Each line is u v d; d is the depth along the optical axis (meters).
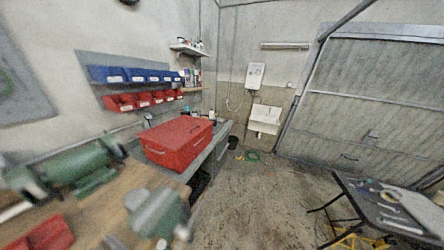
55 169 0.347
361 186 0.731
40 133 0.411
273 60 1.491
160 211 0.285
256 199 1.334
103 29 0.514
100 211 0.392
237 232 1.021
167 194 0.328
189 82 1.128
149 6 0.677
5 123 0.321
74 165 0.388
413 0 0.817
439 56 0.889
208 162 1.281
